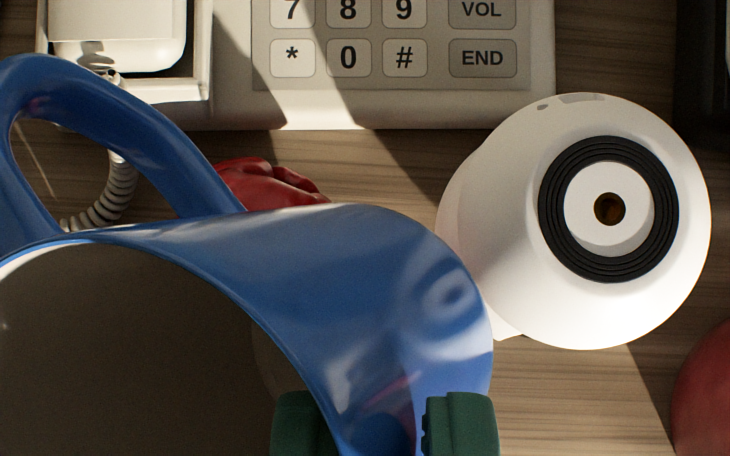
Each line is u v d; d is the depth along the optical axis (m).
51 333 0.231
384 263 0.232
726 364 0.393
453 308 0.248
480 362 0.258
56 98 0.253
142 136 0.269
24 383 0.229
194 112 0.406
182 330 0.274
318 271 0.205
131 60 0.362
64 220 0.424
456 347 0.241
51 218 0.216
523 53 0.424
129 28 0.343
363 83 0.420
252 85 0.418
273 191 0.381
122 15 0.342
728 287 0.446
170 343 0.271
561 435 0.435
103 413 0.252
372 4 0.419
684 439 0.422
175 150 0.272
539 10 0.424
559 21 0.453
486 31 0.422
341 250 0.223
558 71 0.451
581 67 0.452
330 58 0.419
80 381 0.245
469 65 0.422
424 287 0.240
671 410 0.435
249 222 0.217
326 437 0.183
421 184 0.442
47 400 0.237
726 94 0.396
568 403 0.437
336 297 0.201
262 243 0.204
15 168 0.217
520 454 0.434
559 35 0.453
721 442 0.383
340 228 0.237
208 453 0.274
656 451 0.437
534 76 0.425
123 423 0.257
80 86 0.257
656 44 0.455
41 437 0.235
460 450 0.178
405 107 0.422
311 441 0.181
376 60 0.420
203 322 0.280
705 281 0.445
